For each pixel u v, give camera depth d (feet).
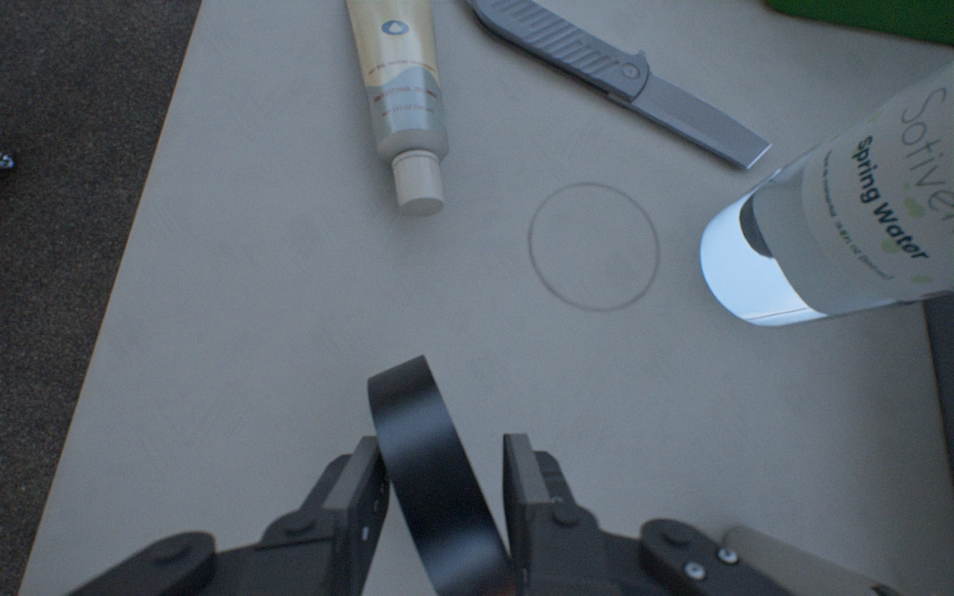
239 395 0.526
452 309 0.584
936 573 0.581
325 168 0.610
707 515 0.561
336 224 0.592
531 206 0.636
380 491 0.351
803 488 0.586
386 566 0.502
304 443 0.522
